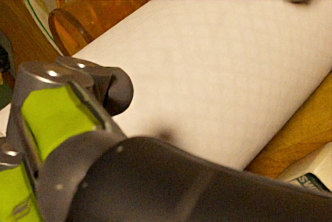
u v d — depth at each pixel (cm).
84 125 6.0
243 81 22.5
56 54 347.3
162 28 22.7
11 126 7.7
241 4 23.8
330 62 27.9
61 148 5.3
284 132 43.9
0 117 20.8
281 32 24.0
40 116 6.7
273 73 23.6
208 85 21.5
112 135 5.7
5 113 21.0
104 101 9.8
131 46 22.1
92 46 23.5
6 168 8.6
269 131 25.0
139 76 20.9
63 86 7.3
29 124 6.9
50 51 354.9
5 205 7.7
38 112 6.8
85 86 7.7
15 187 8.0
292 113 27.1
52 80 7.3
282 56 23.9
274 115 24.5
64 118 6.3
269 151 48.5
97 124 5.9
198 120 21.0
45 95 7.1
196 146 21.0
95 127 5.9
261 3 24.1
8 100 549.0
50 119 6.4
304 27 24.9
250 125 23.1
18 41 417.9
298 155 44.6
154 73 21.0
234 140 22.5
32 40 376.1
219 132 21.7
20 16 358.2
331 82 34.1
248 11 23.7
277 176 50.7
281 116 25.3
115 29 24.3
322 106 36.9
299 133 42.0
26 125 6.8
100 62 21.7
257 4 24.0
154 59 21.5
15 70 521.5
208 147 21.4
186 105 20.9
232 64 22.3
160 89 20.7
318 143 40.6
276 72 23.7
